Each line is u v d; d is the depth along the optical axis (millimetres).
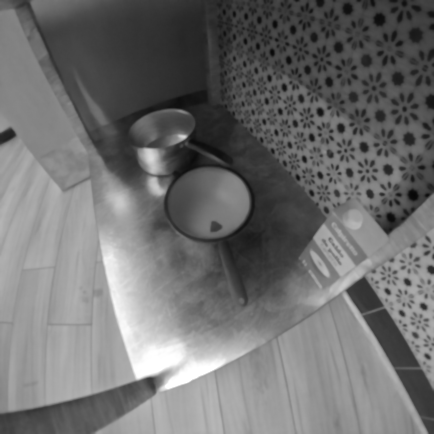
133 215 548
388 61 235
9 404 411
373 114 310
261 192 564
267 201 547
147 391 297
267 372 494
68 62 532
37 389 455
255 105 657
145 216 544
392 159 312
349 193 448
